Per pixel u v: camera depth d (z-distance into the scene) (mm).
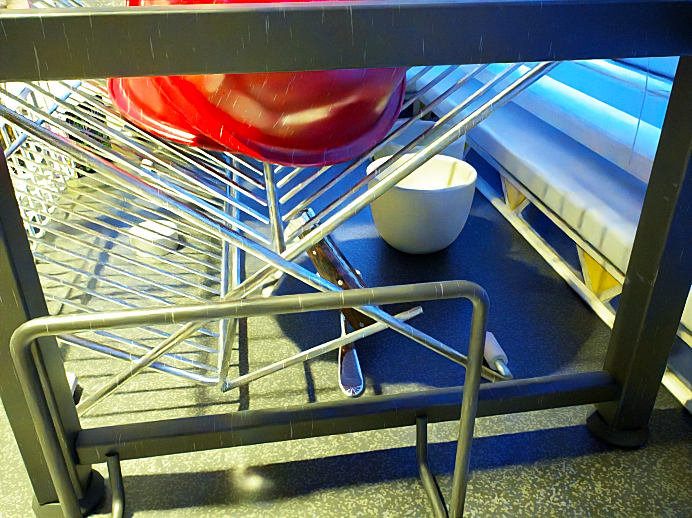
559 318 411
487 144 573
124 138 285
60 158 635
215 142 287
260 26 193
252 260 486
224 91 254
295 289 446
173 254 495
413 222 454
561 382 298
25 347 175
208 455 306
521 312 418
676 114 243
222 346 345
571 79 693
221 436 273
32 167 457
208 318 180
